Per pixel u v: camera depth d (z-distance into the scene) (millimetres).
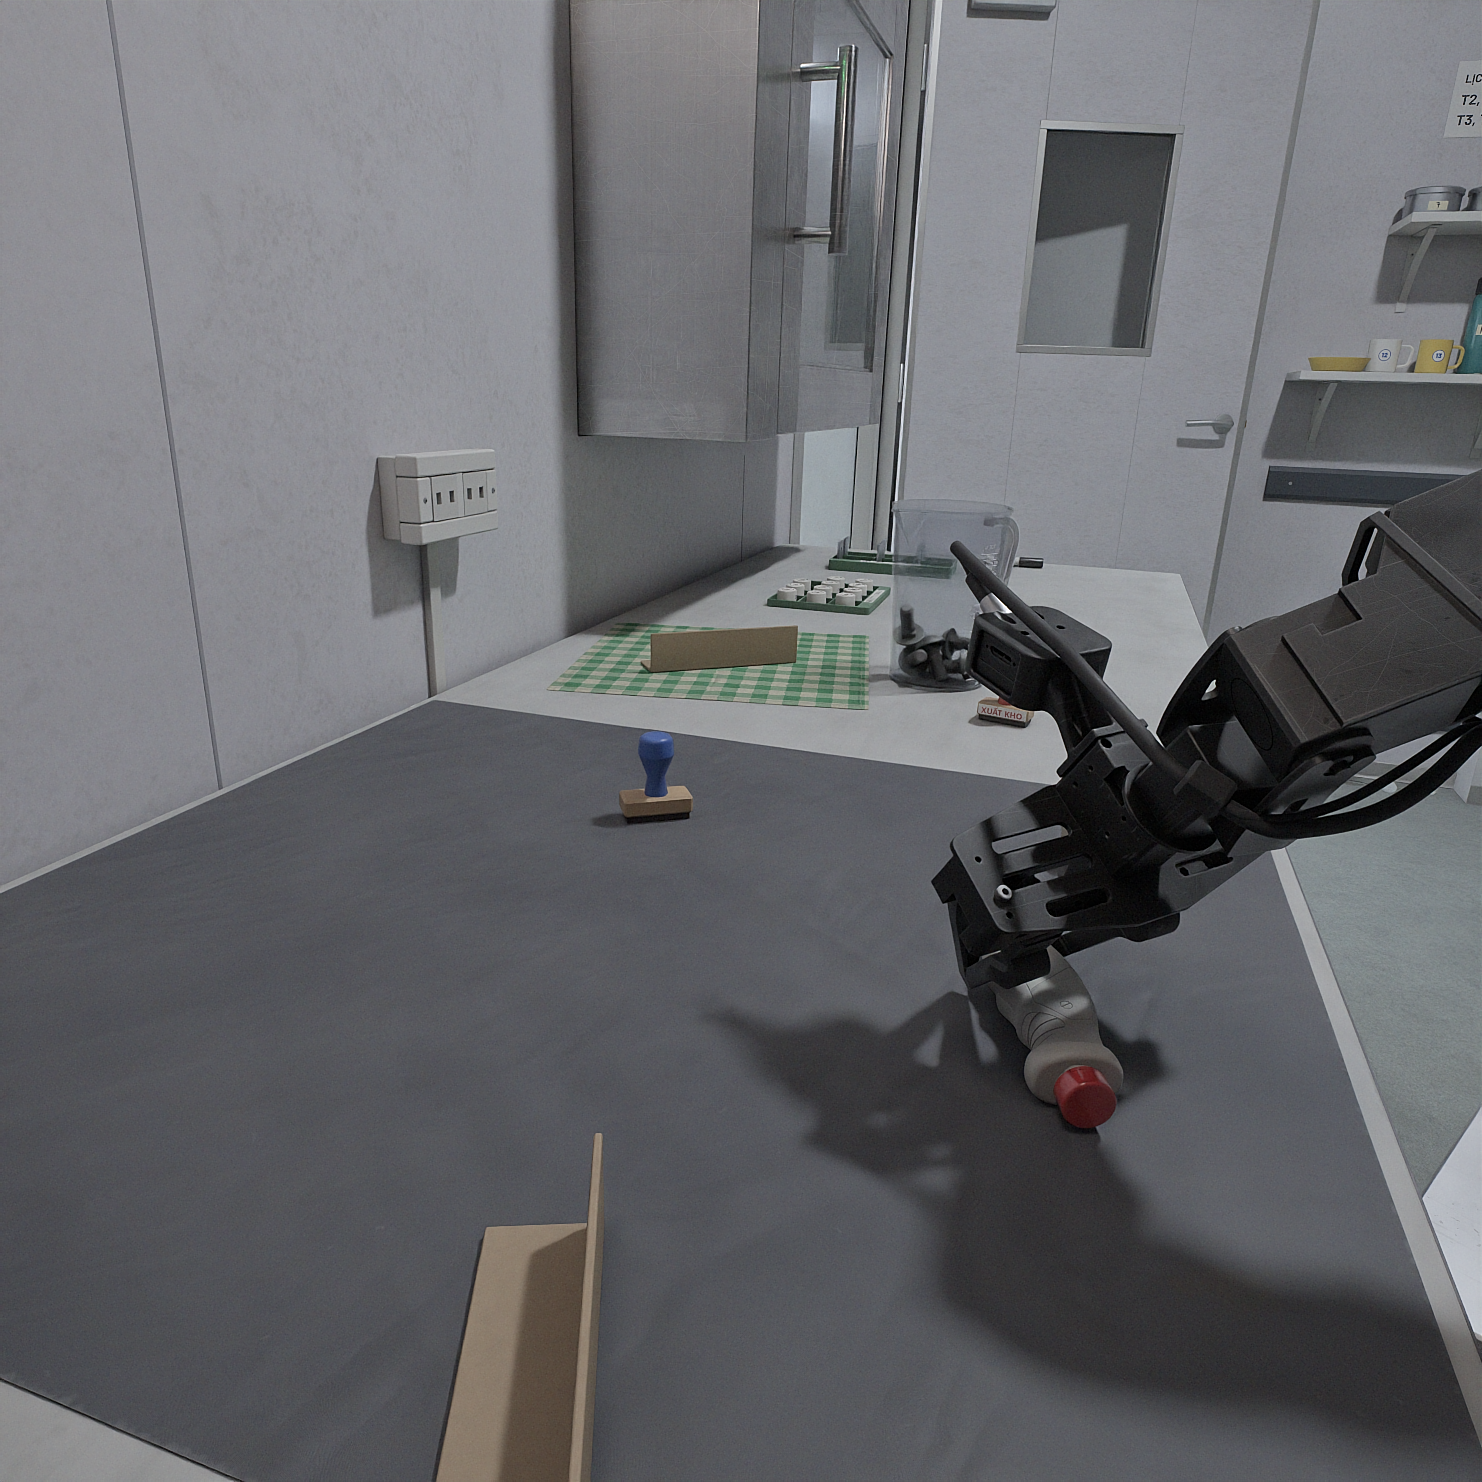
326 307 774
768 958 528
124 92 600
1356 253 2799
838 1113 416
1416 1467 284
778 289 1142
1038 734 894
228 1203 362
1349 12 2656
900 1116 415
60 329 583
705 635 1049
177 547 676
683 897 587
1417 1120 1655
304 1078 428
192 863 611
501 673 1030
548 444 1108
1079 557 2966
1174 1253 353
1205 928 572
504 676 1020
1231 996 506
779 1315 324
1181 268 2725
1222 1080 443
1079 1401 300
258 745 767
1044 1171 388
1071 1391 302
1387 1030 1892
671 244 1073
